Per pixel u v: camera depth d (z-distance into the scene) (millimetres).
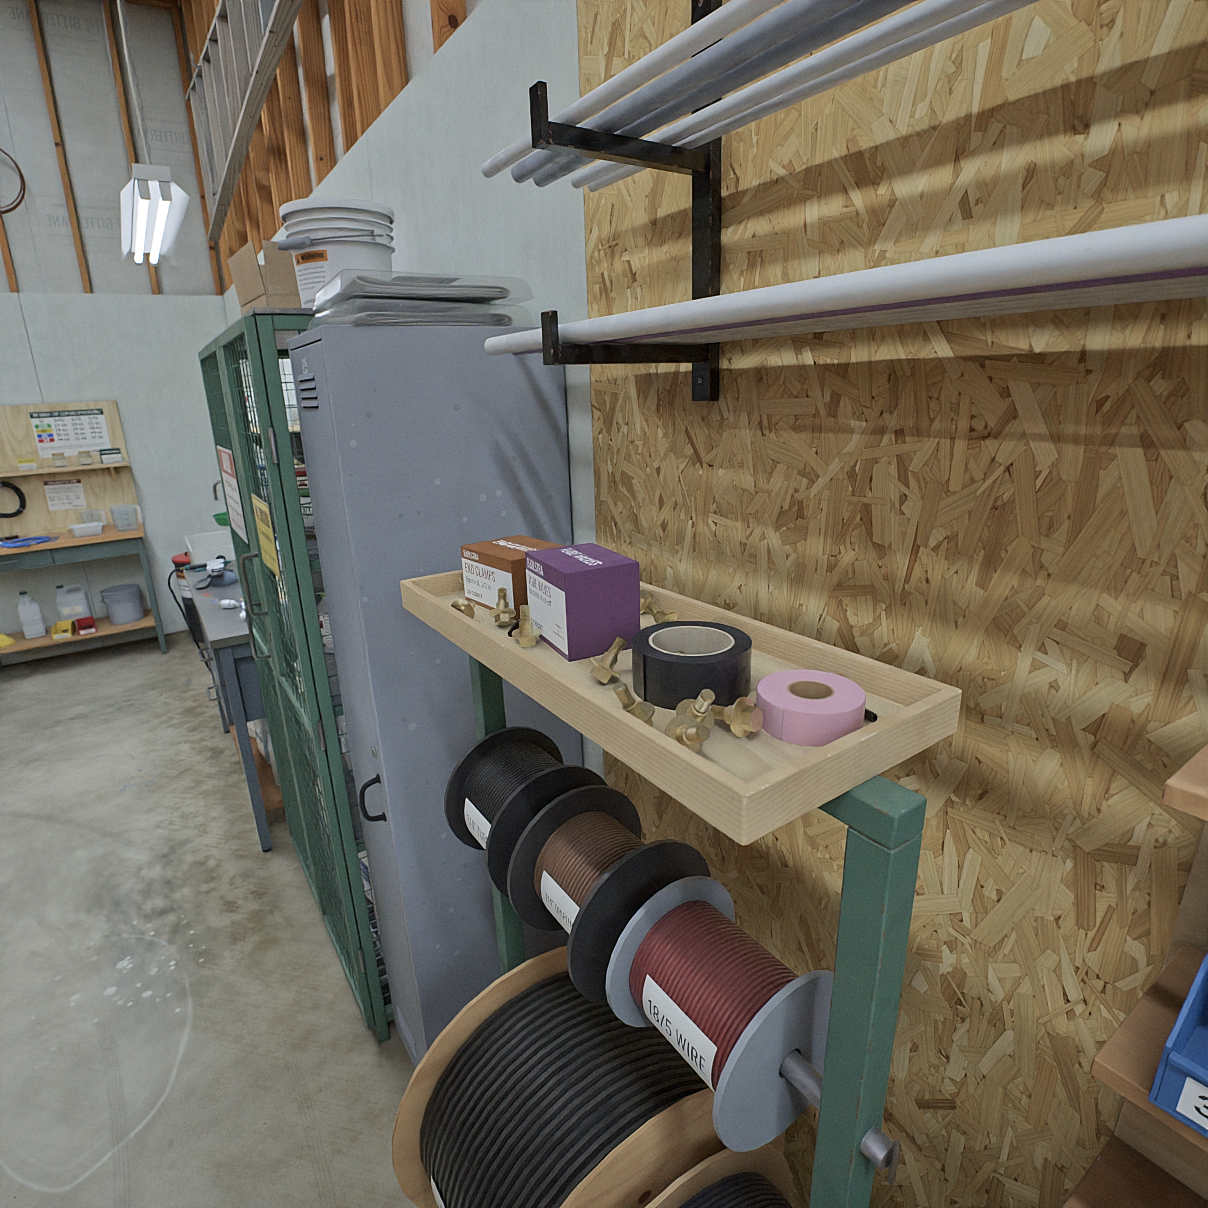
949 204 697
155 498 4992
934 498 774
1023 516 698
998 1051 834
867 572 868
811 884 1056
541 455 1362
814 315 620
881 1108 587
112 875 2550
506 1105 1054
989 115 649
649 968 735
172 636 5204
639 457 1213
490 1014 1192
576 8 1119
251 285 1900
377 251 1543
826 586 926
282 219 1541
